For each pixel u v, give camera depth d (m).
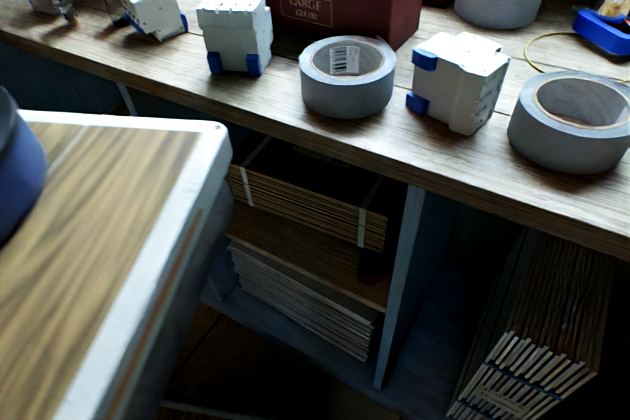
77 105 1.138
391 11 0.502
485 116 0.444
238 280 1.250
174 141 0.273
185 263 0.236
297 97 0.507
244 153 0.861
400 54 0.559
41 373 0.176
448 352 1.078
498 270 1.196
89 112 1.177
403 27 0.551
